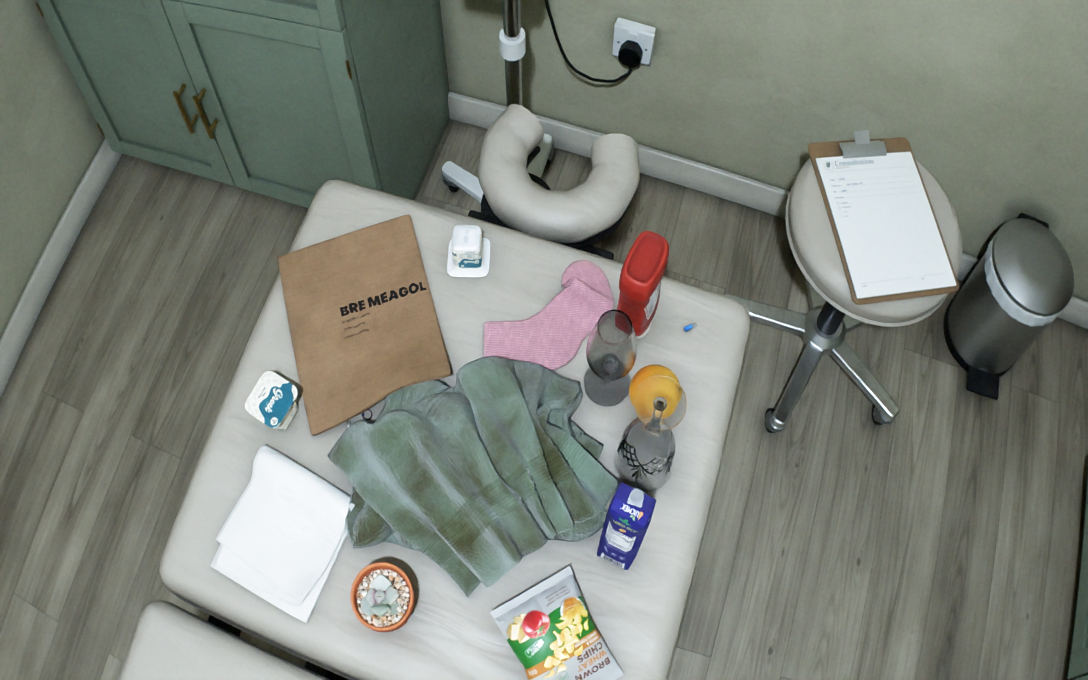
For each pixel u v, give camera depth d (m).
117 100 1.959
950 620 1.762
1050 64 1.493
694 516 1.178
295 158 1.931
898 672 1.719
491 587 1.133
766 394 1.987
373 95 1.742
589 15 1.860
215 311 2.061
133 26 1.686
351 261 1.326
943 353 2.032
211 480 1.184
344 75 1.616
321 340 1.271
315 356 1.260
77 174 2.098
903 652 1.737
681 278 2.108
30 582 1.763
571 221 1.384
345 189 1.387
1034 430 1.947
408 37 1.837
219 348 2.021
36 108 1.856
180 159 2.087
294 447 1.208
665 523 1.170
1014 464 1.912
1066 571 1.797
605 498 1.146
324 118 1.768
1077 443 1.931
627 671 1.088
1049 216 1.824
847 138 1.893
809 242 1.550
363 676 1.094
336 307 1.293
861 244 1.536
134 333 2.034
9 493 1.851
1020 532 1.842
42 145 1.919
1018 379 2.004
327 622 1.108
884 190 1.586
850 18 1.618
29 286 1.987
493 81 2.142
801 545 1.842
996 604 1.773
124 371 1.992
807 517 1.868
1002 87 1.595
